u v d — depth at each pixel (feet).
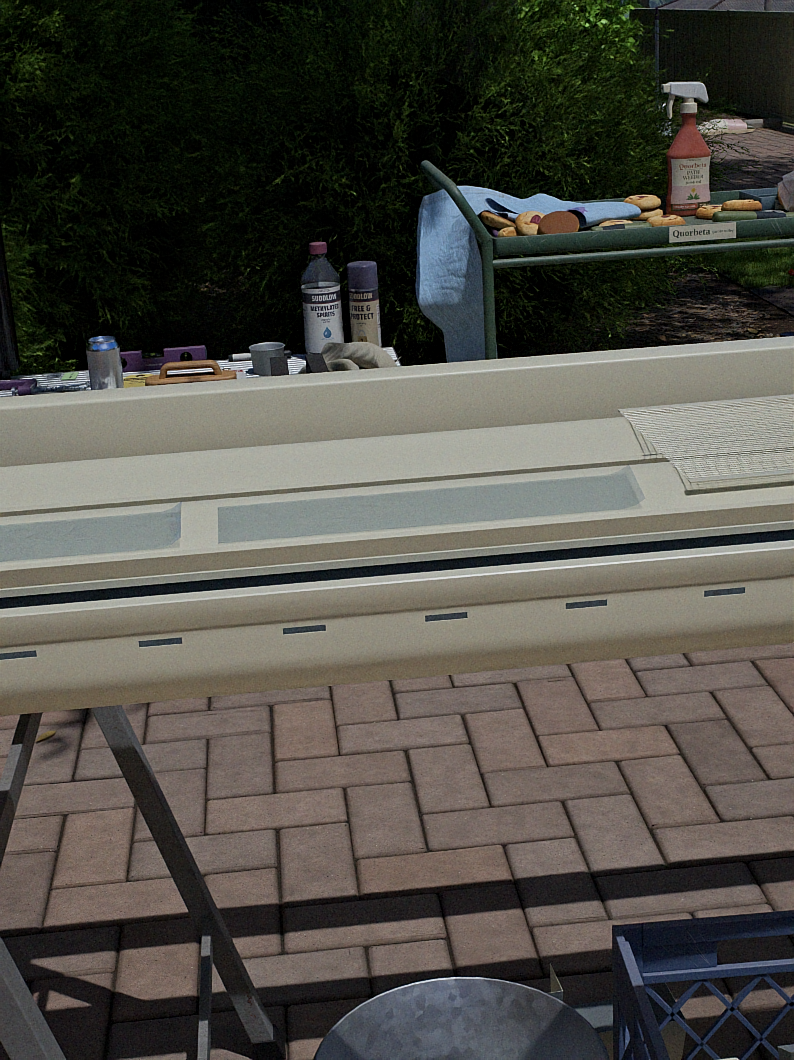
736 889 7.312
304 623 3.551
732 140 39.394
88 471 4.833
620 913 7.187
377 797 8.348
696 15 49.246
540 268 14.786
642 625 3.635
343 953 7.001
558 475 4.486
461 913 7.252
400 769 8.632
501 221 10.305
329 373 5.599
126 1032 6.552
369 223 14.772
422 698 9.474
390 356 10.160
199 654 3.551
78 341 15.434
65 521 4.358
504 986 5.314
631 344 17.604
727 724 8.920
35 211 14.349
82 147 14.007
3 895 7.623
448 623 3.585
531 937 7.067
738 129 40.814
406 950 7.004
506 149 14.998
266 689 3.645
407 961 6.924
